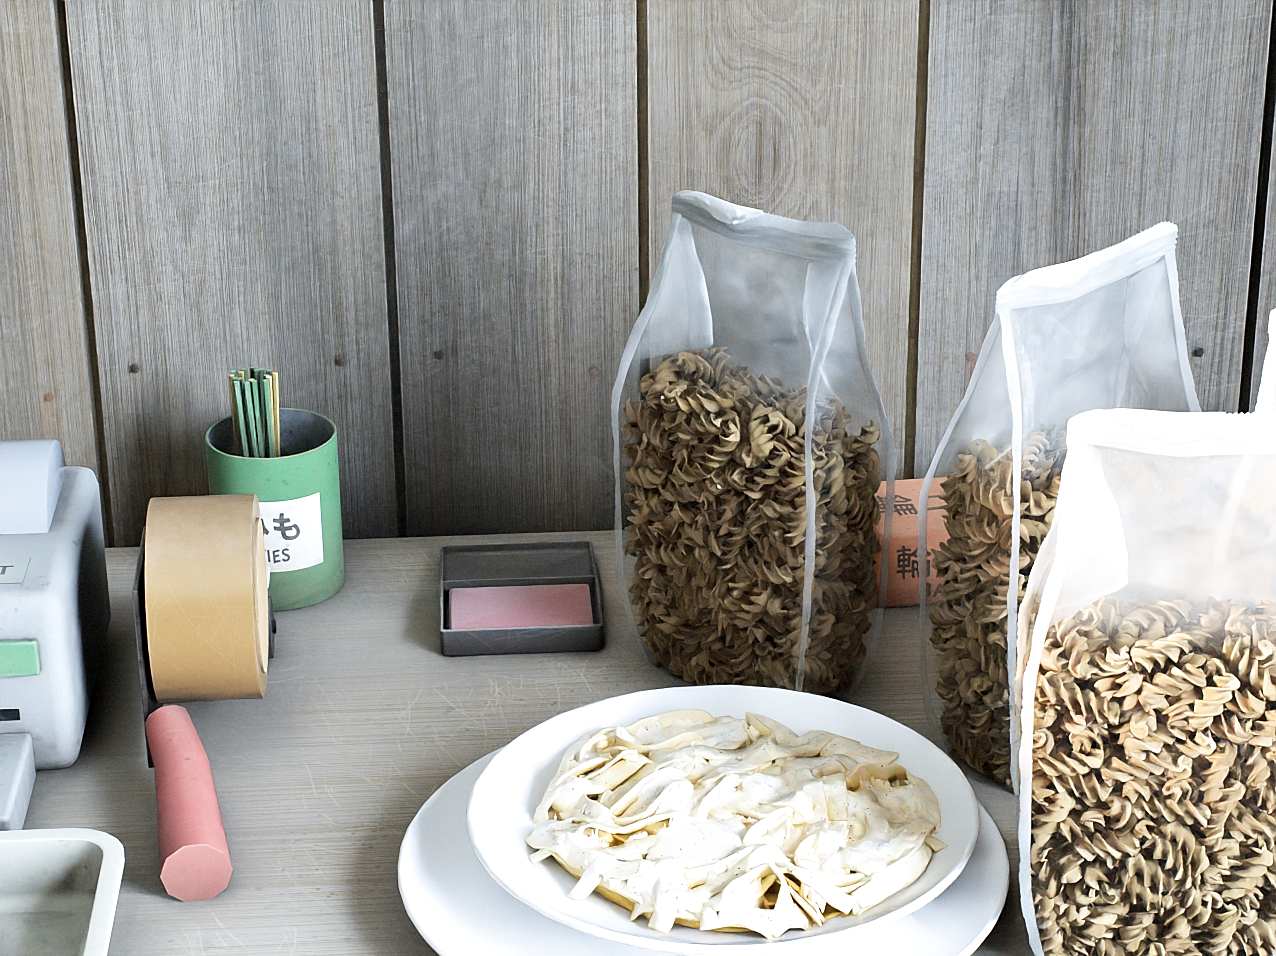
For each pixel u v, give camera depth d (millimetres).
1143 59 1533
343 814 1330
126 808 1337
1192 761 1147
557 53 1511
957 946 1189
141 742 1394
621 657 1472
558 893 1212
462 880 1253
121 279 1548
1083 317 1592
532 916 1235
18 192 1523
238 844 1306
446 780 1358
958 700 1341
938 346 1593
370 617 1516
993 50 1524
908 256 1571
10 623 1321
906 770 1281
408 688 1443
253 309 1560
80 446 1585
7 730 1344
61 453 1434
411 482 1607
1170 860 1155
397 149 1522
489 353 1578
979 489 1288
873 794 1260
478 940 1206
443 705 1426
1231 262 1585
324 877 1280
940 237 1566
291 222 1542
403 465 1613
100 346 1563
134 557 1587
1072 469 1121
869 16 1513
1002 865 1243
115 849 1237
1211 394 1617
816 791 1253
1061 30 1523
